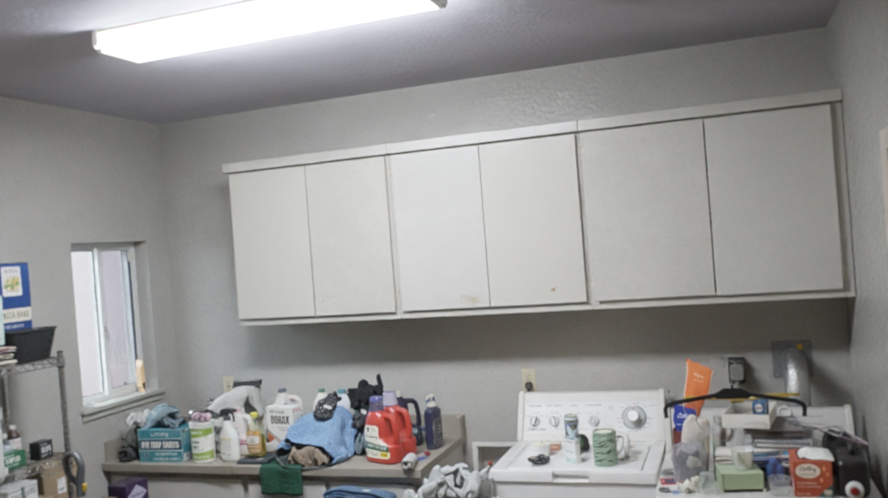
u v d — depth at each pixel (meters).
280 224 4.139
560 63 3.946
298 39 3.154
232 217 4.229
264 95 4.165
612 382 3.952
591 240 3.636
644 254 3.563
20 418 3.689
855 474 2.724
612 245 3.607
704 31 3.520
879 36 2.473
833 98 3.292
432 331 4.243
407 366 4.294
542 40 3.465
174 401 4.713
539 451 3.559
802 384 3.459
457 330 4.199
